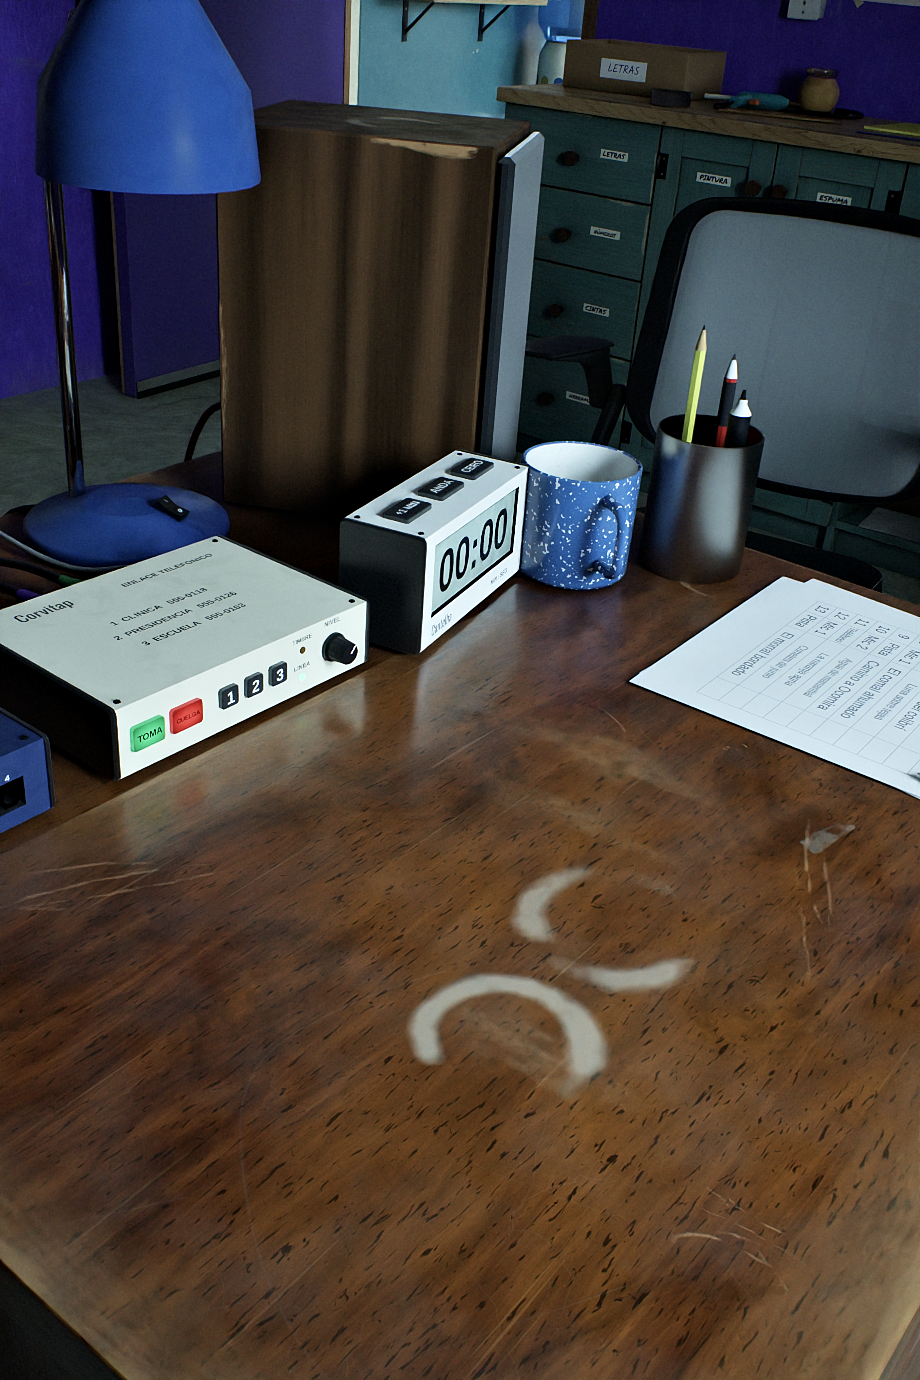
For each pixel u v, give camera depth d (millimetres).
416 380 917
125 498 922
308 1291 423
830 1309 430
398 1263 434
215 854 620
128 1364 398
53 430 3332
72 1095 487
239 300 912
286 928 577
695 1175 474
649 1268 439
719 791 696
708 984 564
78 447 914
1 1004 525
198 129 749
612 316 3050
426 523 782
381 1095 497
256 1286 424
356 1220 448
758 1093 511
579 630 852
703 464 885
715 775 710
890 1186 476
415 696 763
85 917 575
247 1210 448
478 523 832
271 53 3572
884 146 2525
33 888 589
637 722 754
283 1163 467
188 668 682
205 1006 532
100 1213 444
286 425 950
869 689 804
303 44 3660
